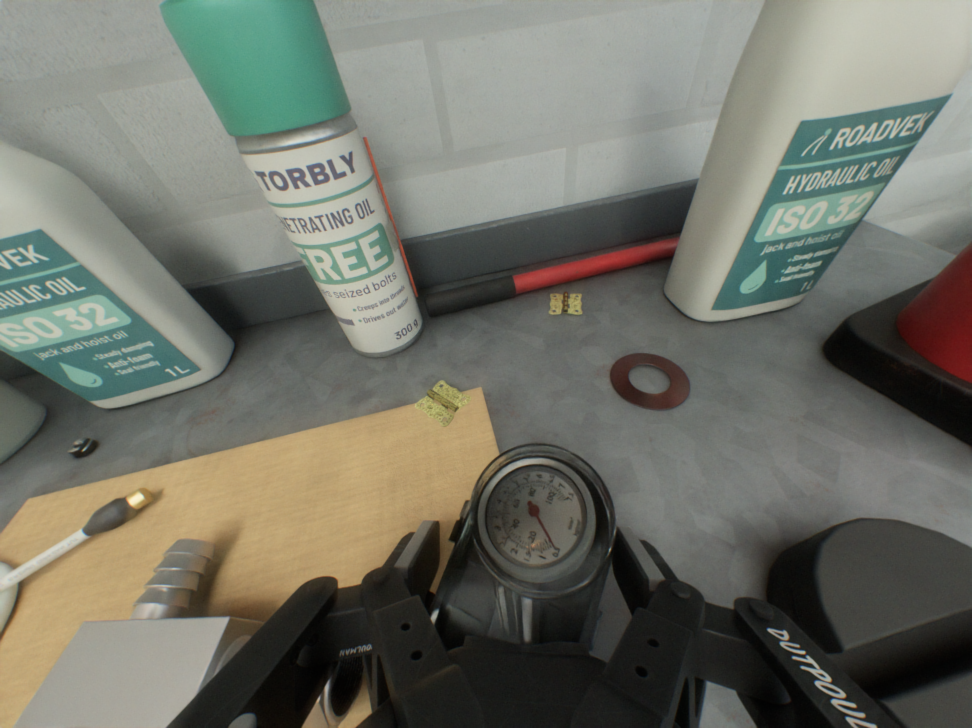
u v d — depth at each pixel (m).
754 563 0.144
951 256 0.273
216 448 0.221
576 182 0.332
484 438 0.197
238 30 0.131
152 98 0.228
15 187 0.167
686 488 0.169
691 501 0.164
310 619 0.087
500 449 0.196
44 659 0.145
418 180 0.299
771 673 0.082
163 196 0.268
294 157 0.162
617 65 0.272
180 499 0.192
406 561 0.114
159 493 0.196
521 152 0.303
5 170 0.167
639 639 0.073
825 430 0.182
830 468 0.167
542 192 0.331
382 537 0.164
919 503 0.152
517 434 0.202
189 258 0.303
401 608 0.084
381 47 0.235
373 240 0.207
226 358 0.278
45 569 0.172
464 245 0.308
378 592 0.097
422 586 0.122
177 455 0.220
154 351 0.234
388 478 0.186
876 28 0.135
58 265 0.186
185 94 0.230
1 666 0.145
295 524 0.174
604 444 0.191
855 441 0.176
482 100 0.269
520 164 0.309
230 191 0.274
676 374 0.217
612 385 0.220
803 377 0.207
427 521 0.143
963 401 0.163
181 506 0.189
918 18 0.135
